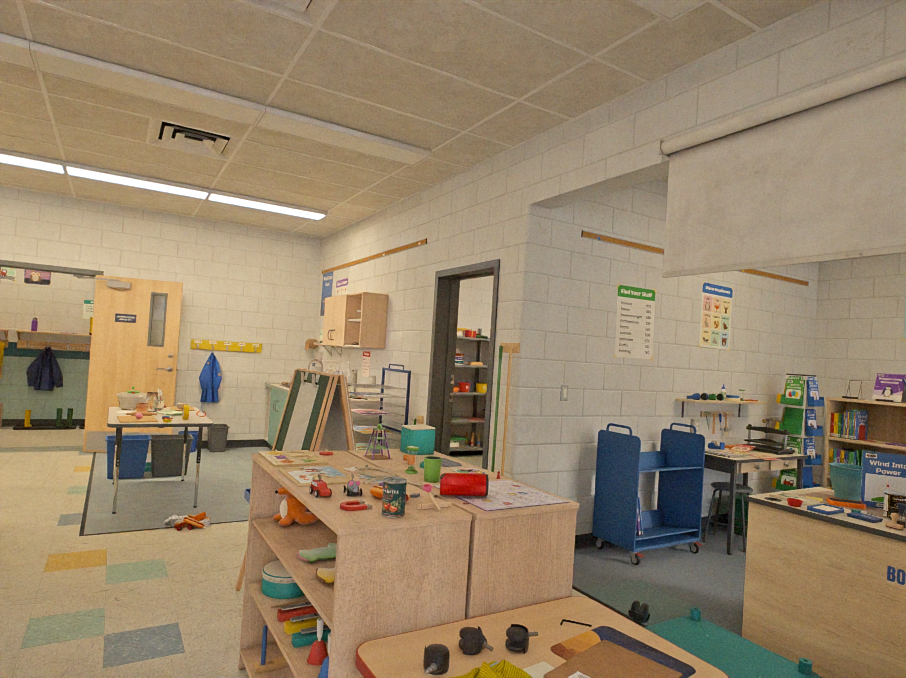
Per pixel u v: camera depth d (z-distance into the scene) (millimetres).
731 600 3432
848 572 2487
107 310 6574
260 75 3263
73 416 8340
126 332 6627
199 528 4138
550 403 4063
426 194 5291
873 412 5369
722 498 5117
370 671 1325
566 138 3649
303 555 1965
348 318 6091
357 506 1652
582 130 3525
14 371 7977
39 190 6264
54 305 8203
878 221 2106
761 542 2822
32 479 5207
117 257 6711
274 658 2322
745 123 2525
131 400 5108
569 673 1360
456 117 3669
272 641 2444
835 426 5402
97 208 6601
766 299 5426
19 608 2786
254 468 2395
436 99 3429
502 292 4146
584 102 3347
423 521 1598
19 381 8008
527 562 1800
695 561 4096
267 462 2248
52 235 6385
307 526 2335
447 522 1639
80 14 2746
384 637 1487
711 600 3413
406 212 5638
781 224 2416
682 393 4810
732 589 3608
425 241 5229
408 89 3322
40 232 6328
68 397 8305
